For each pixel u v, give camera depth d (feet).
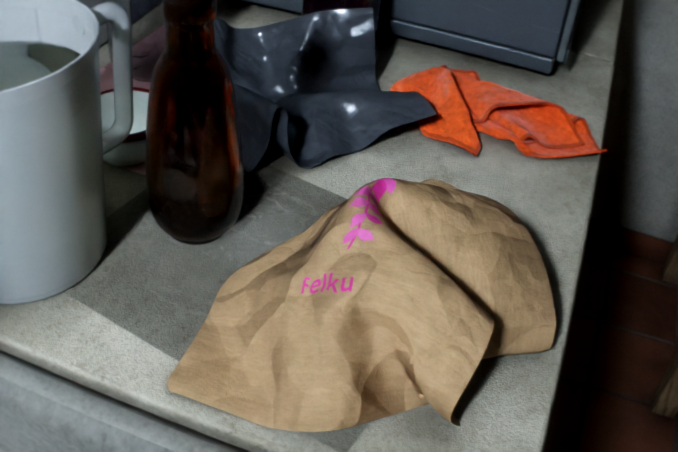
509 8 2.549
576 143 2.358
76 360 1.597
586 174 2.268
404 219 1.655
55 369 1.598
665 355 5.477
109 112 2.183
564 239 2.030
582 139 2.398
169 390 1.550
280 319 1.564
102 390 1.576
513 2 2.531
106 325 1.679
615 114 5.653
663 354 5.483
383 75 2.608
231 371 1.601
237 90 2.082
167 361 1.619
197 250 1.886
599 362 5.386
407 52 2.751
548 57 2.616
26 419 1.534
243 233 1.946
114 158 2.053
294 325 1.519
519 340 1.650
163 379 1.582
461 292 1.496
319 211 2.035
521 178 2.222
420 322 1.471
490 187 2.176
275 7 2.869
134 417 1.500
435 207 1.646
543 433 1.558
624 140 5.751
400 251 1.500
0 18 1.694
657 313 5.806
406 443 1.513
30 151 1.444
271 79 2.457
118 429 1.476
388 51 2.745
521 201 2.139
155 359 1.620
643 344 5.547
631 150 5.778
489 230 1.672
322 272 1.518
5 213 1.506
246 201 2.042
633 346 5.525
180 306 1.742
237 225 1.967
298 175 2.146
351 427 1.532
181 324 1.701
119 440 1.473
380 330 1.522
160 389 1.562
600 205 6.164
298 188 2.102
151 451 1.458
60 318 1.681
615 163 5.893
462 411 1.582
